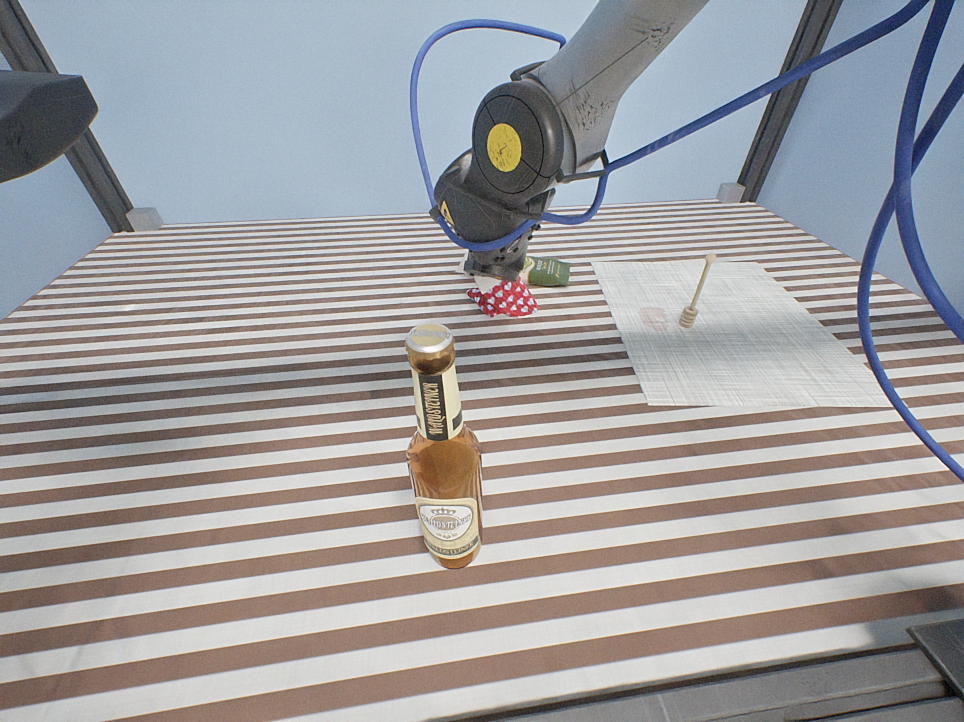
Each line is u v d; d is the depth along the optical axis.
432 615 0.320
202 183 0.837
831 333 0.596
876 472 0.420
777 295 0.670
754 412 0.480
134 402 0.488
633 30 0.200
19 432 0.454
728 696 0.252
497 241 0.298
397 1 0.701
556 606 0.325
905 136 0.189
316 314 0.627
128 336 0.584
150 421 0.466
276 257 0.766
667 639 0.309
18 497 0.395
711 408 0.485
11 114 0.159
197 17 0.682
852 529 0.375
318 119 0.793
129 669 0.295
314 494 0.398
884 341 0.583
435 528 0.294
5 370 0.529
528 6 0.728
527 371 0.532
